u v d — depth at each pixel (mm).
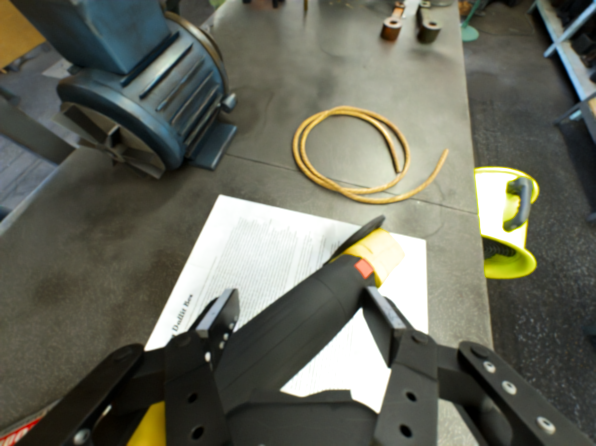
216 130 320
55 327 211
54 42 176
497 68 1879
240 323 213
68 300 222
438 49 446
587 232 1179
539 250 1131
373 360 200
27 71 1802
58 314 216
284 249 248
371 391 190
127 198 278
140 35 188
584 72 1655
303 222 263
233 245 249
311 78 398
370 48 446
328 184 280
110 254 245
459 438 177
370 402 186
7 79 1751
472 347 70
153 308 219
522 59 1945
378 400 187
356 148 320
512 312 994
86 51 175
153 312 218
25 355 201
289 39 460
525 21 2269
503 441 60
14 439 159
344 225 262
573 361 910
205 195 281
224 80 287
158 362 72
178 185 288
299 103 366
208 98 260
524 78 1815
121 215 267
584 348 932
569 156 1427
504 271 858
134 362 67
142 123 199
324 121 346
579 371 895
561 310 1000
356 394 189
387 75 404
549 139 1496
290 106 362
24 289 227
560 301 1017
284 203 277
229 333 104
